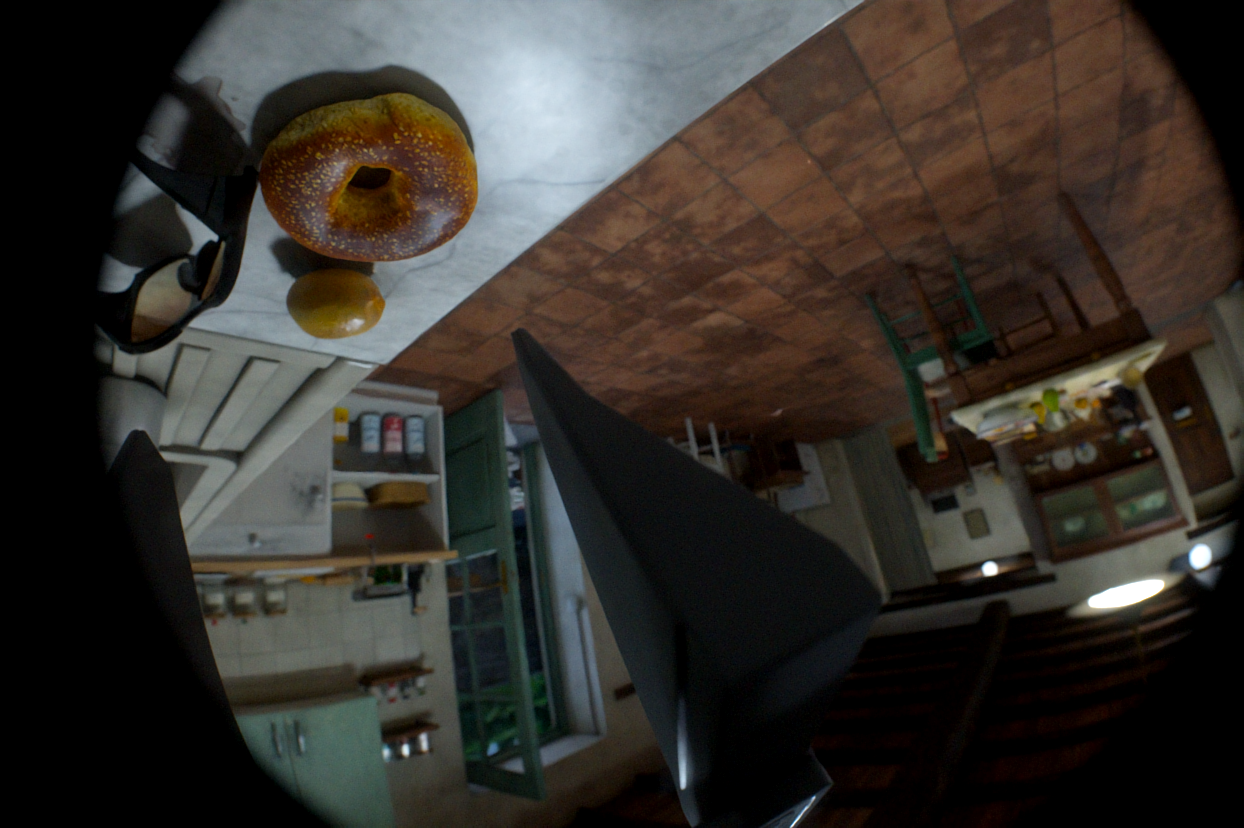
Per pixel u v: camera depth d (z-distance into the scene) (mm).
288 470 1904
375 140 199
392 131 199
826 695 64
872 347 3404
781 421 4967
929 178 1770
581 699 3198
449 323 2061
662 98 237
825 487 6300
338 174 206
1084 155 1774
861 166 1647
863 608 52
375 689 2069
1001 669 3477
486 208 282
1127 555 4326
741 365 3226
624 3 190
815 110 1385
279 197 206
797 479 5346
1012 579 4936
